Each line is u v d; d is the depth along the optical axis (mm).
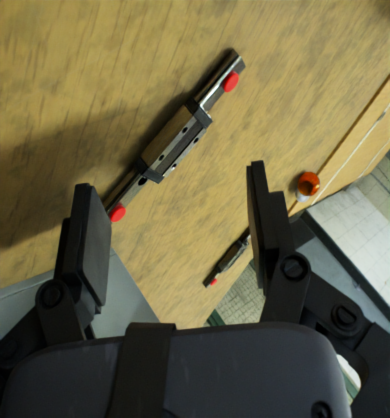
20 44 119
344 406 105
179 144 197
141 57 156
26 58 124
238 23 182
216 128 235
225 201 329
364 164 1969
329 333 139
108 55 145
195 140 206
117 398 108
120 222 235
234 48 193
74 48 133
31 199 170
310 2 210
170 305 436
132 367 113
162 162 198
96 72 147
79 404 111
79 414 110
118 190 203
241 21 183
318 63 268
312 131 355
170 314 463
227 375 110
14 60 122
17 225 175
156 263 320
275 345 113
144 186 225
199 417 105
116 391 110
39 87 134
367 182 6296
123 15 137
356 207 6005
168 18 152
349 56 295
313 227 5269
